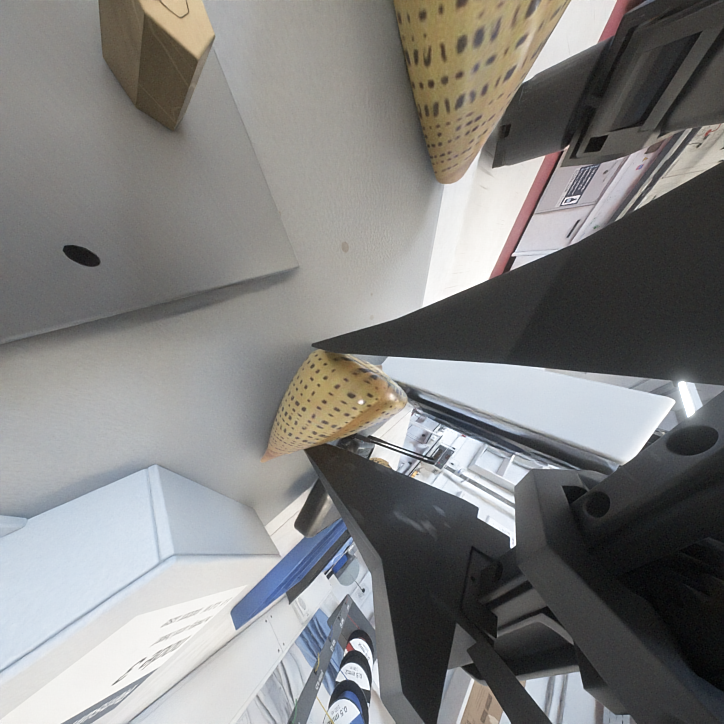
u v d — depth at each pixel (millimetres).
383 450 361
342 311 93
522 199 305
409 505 71
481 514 2466
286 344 81
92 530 52
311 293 76
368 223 76
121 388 53
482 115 62
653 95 130
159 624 57
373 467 85
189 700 265
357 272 86
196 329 57
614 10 1347
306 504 151
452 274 283
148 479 66
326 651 473
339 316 93
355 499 68
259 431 100
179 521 58
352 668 527
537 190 2178
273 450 90
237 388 77
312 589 695
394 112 61
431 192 90
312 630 1791
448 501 76
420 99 61
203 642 250
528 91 163
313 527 143
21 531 52
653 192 2188
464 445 3303
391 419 275
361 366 65
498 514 2447
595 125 154
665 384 3212
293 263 59
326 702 1542
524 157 195
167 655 75
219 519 82
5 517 50
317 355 69
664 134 139
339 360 64
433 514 69
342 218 68
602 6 186
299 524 146
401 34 51
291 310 74
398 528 62
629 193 1921
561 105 157
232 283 52
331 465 81
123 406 55
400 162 71
